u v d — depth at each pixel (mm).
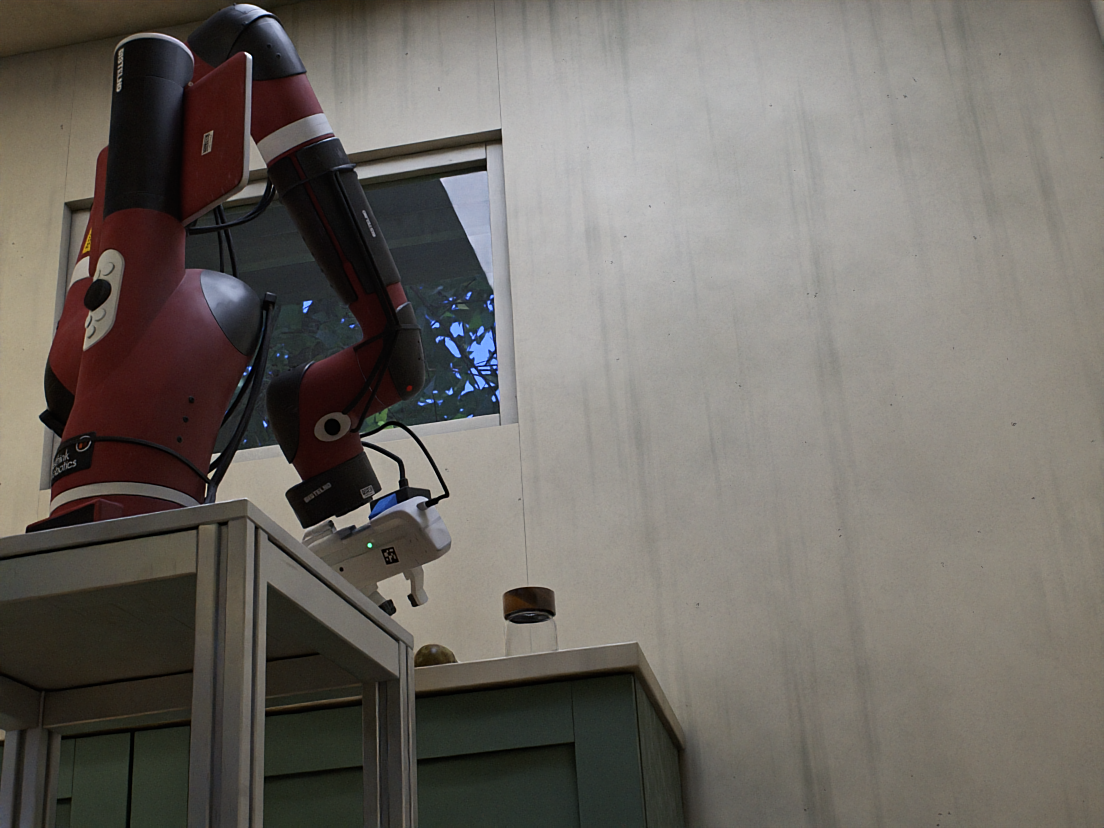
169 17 2795
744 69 2547
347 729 1745
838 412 2270
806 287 2363
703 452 2283
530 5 2683
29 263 2655
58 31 2808
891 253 2360
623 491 2282
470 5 2708
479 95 2624
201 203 1499
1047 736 2029
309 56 2728
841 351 2309
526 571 2258
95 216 1627
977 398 2239
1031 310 2279
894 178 2412
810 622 2150
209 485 1399
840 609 2150
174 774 1760
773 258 2394
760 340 2341
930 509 2184
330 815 1716
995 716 2052
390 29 2719
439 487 2339
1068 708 2039
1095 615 2081
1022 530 2147
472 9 2703
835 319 2332
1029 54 2459
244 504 1145
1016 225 2340
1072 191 2346
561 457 2322
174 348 1412
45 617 1318
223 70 1540
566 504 2290
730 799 2072
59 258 2649
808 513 2215
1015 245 2327
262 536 1164
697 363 2344
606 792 1662
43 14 2763
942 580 2140
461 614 2250
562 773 1687
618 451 2309
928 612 2125
